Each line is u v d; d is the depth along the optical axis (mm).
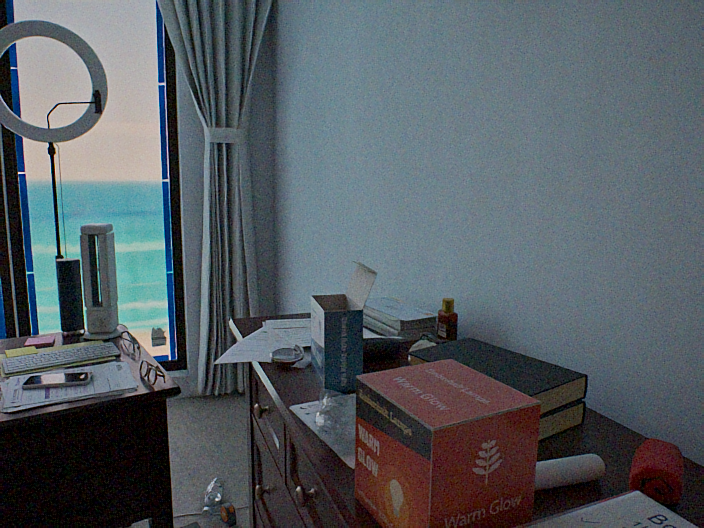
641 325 810
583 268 916
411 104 1473
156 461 1330
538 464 644
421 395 552
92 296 1695
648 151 784
